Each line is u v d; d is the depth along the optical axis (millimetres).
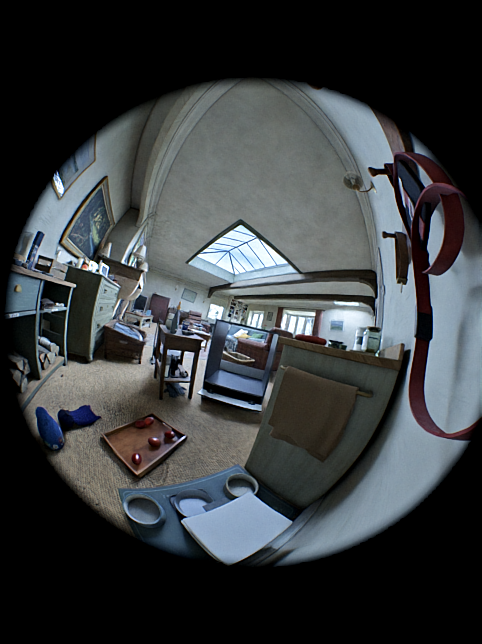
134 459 263
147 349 2044
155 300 5499
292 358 509
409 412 113
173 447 483
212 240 2911
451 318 53
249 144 635
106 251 1214
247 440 769
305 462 331
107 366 944
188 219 2166
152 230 2503
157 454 397
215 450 603
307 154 640
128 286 1783
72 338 608
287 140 517
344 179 462
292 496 272
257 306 9175
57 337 391
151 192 1170
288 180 1095
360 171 442
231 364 1706
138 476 198
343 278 2805
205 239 2921
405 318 295
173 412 844
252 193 1441
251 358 2440
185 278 6691
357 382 323
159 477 265
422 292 88
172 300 6466
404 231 168
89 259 979
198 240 2992
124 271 1673
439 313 86
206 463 477
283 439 407
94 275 750
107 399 562
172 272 6051
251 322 9704
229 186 1340
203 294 7631
